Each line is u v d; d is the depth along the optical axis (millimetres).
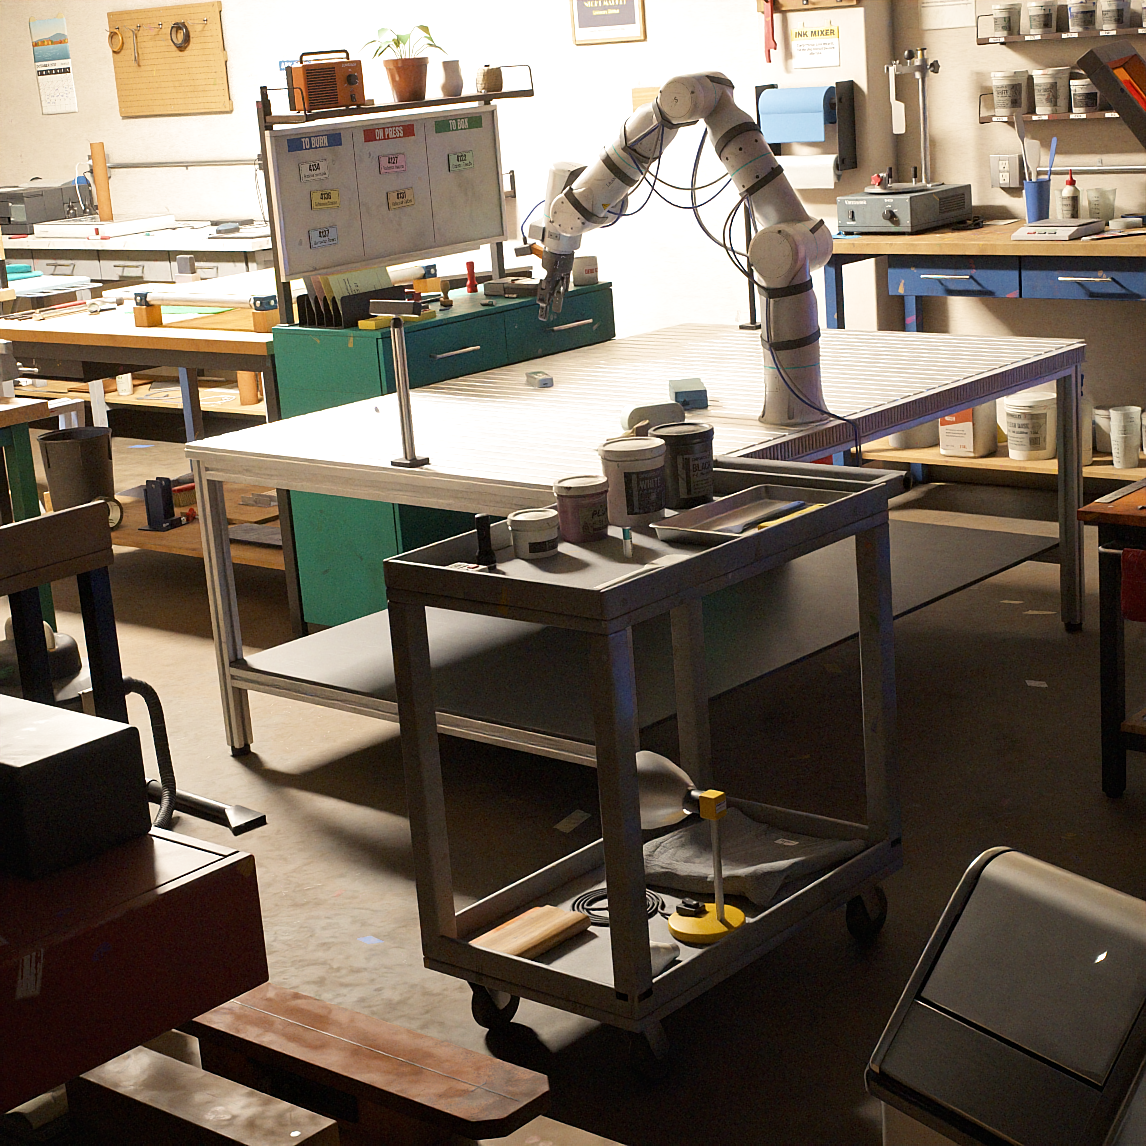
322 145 5856
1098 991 2038
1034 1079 2043
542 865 4345
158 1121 1952
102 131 10008
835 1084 3373
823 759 4826
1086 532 6632
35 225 9453
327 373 5742
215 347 6013
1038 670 5332
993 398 5186
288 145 5764
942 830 4362
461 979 3852
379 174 6030
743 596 5321
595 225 4884
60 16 10003
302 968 3951
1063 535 5583
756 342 5841
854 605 5165
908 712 5097
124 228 9225
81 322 6629
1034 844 4254
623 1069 3475
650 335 6123
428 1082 1972
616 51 7972
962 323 7302
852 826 3884
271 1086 2046
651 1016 3313
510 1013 3654
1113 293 6303
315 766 5048
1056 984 2077
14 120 10419
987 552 5554
